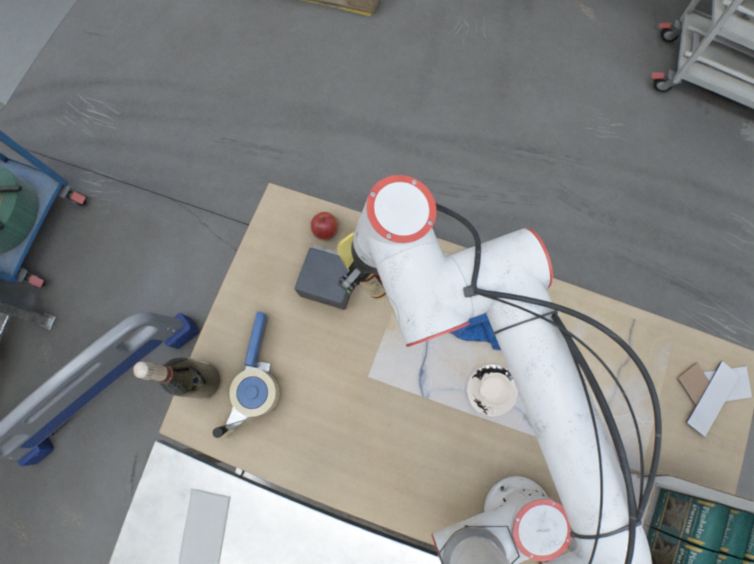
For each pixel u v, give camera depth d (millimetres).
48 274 2108
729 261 2055
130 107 2327
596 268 2060
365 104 2289
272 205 1240
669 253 2071
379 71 2337
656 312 2005
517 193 2155
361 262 669
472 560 673
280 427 1101
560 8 2432
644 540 475
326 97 2304
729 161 2185
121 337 1627
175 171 2223
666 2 2450
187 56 2398
